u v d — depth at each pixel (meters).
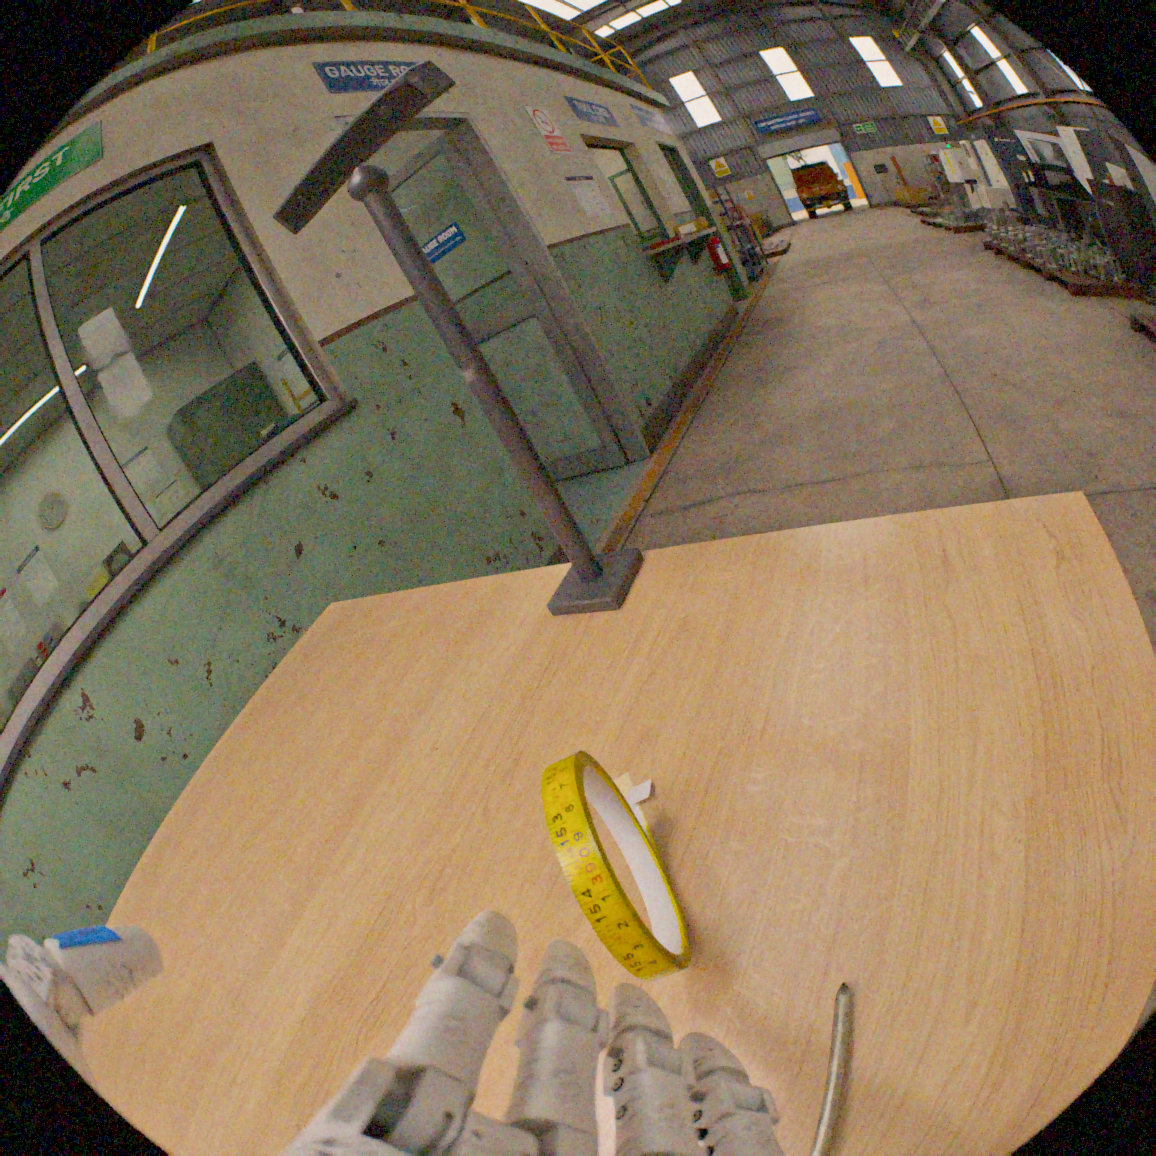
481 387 0.322
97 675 0.726
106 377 2.804
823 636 0.274
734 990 0.153
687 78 13.256
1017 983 0.092
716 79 12.624
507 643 0.413
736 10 9.787
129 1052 0.144
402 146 2.187
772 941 0.163
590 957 0.189
